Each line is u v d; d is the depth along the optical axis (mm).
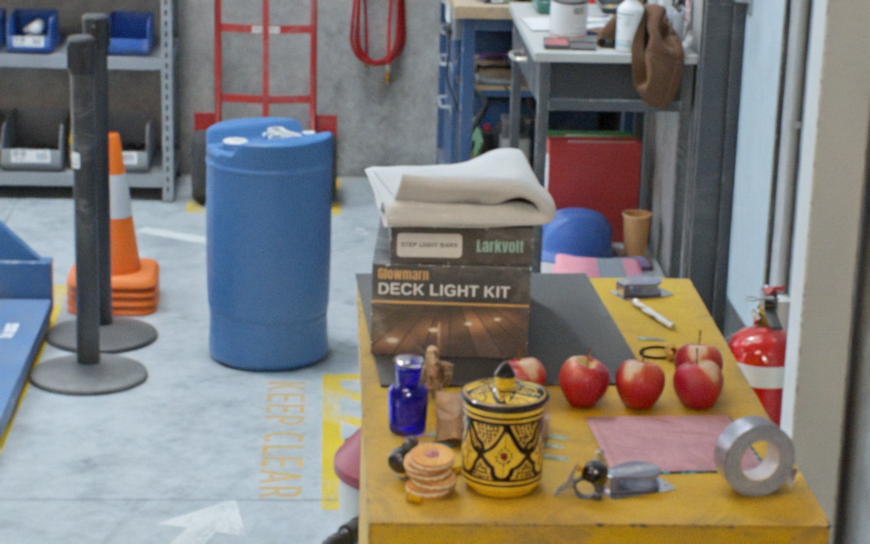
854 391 4043
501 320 3313
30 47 7517
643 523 2725
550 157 6434
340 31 7997
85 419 5522
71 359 5858
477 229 3281
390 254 3287
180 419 5541
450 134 7302
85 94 5589
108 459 5256
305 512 4968
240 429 5483
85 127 5614
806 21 4454
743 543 2739
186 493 5059
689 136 5888
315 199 5829
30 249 6216
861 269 4001
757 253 5429
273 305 5851
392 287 3300
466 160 6738
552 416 3097
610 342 3426
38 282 6218
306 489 5104
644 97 5772
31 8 7906
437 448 2783
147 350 6076
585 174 6460
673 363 3349
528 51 6049
